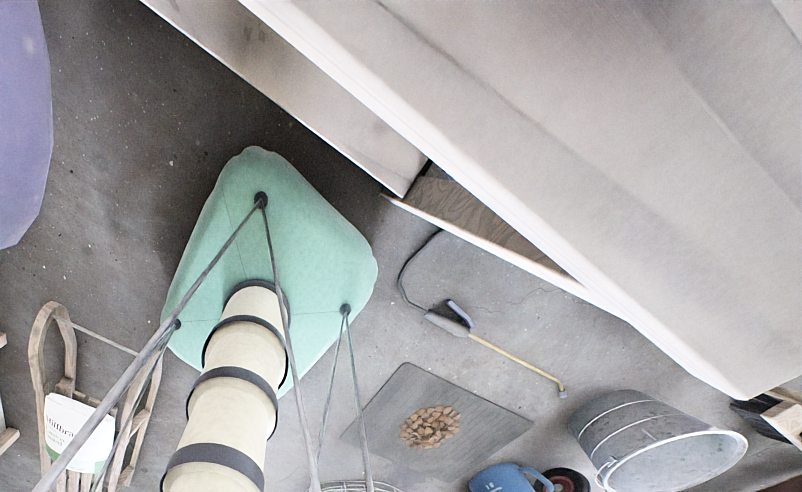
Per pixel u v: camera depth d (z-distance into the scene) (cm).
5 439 136.8
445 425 113.8
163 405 122.8
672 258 11.8
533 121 9.8
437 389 104.5
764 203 10.5
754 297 12.4
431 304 86.4
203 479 31.6
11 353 112.8
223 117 65.0
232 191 59.6
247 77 46.9
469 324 87.0
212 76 61.2
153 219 79.1
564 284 23.4
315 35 9.1
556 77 9.1
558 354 92.6
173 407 123.0
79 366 113.7
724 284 12.2
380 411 113.2
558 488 119.7
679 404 99.8
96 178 74.4
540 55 8.9
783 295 12.3
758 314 12.8
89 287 93.0
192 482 31.6
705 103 9.2
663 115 9.4
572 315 84.7
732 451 82.4
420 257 78.9
